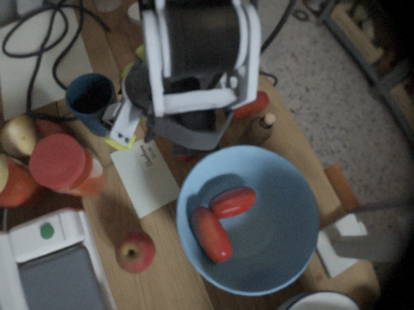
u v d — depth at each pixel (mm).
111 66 486
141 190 396
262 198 388
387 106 1461
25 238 297
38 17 543
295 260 310
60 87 461
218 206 342
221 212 341
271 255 342
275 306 334
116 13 541
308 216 328
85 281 281
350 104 1460
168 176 404
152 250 324
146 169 407
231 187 394
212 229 314
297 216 346
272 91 464
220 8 146
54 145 289
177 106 187
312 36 1665
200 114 226
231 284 296
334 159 1329
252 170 383
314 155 417
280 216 369
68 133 395
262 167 373
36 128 406
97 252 348
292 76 1530
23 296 279
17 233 299
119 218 381
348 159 1328
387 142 1366
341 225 362
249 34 153
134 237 321
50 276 281
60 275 282
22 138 376
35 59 495
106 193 395
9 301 268
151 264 358
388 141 1369
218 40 147
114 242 369
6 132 371
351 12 1556
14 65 491
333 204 386
